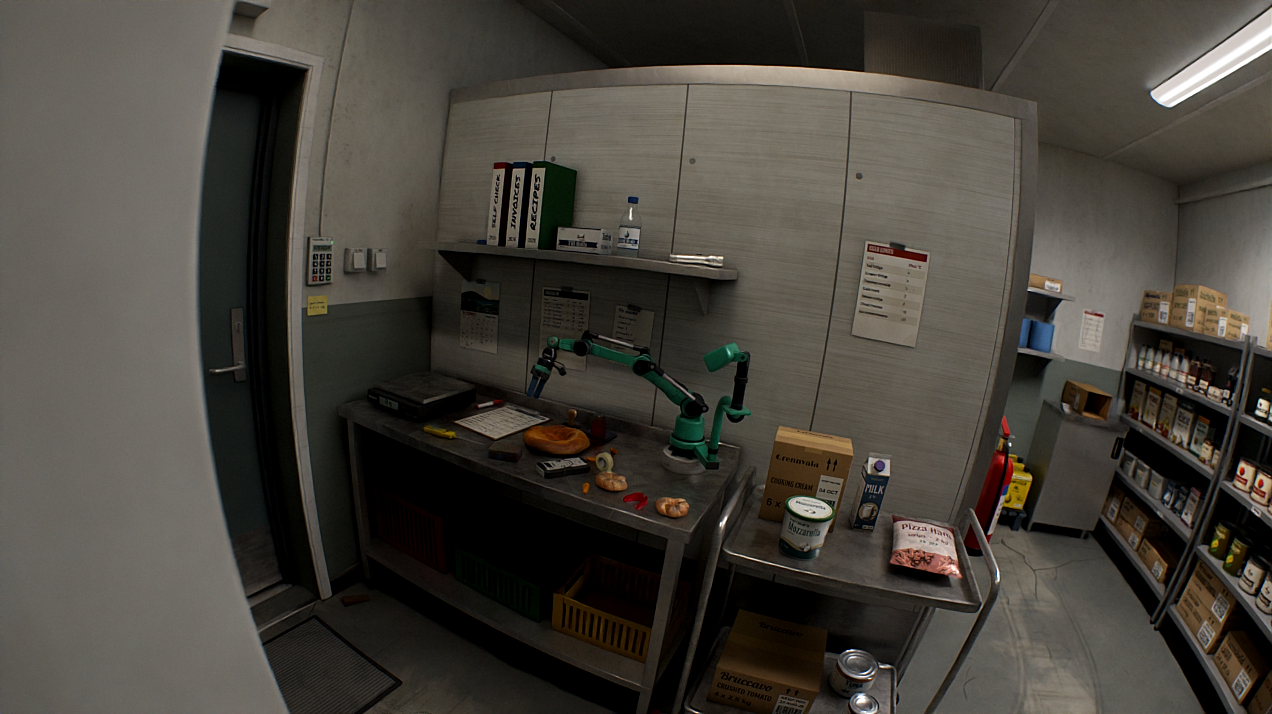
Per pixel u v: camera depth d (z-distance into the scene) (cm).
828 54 245.1
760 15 215.0
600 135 175.7
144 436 25.4
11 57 9.8
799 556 117.9
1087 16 112.8
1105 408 244.8
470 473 226.0
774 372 161.9
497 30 218.4
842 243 146.8
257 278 155.3
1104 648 146.2
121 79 18.5
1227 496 136.5
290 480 170.5
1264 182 103.5
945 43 142.7
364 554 190.4
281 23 121.7
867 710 116.5
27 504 15.9
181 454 28.4
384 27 160.8
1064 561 232.4
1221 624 89.3
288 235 149.9
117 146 20.0
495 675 160.8
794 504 122.2
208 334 144.3
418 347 220.3
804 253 152.4
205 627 29.5
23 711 10.4
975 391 134.0
